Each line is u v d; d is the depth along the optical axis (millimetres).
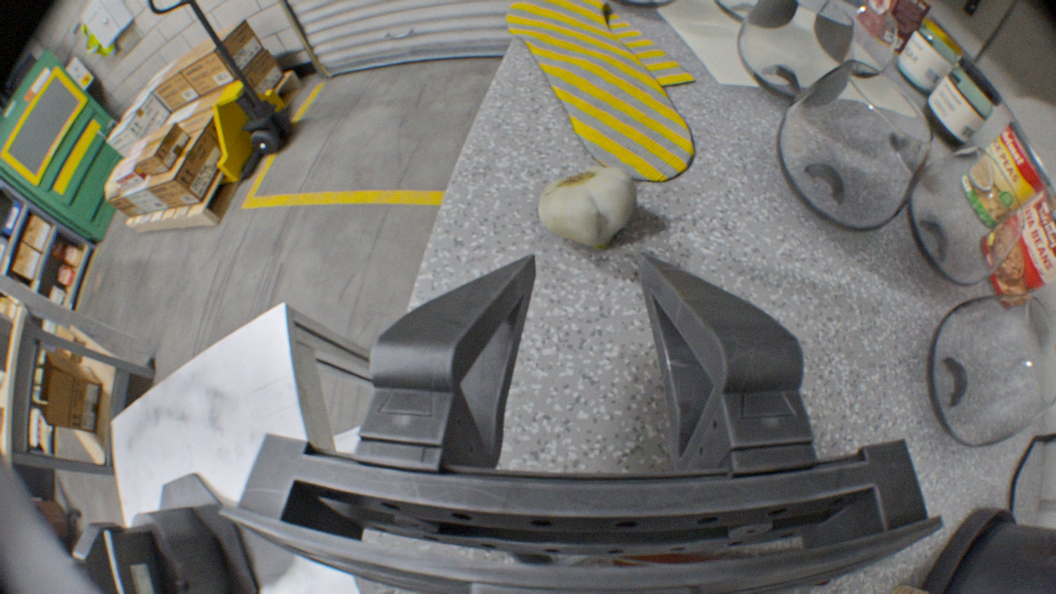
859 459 61
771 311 183
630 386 177
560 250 196
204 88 1121
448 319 88
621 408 174
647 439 170
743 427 67
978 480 140
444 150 1346
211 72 1028
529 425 174
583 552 83
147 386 1162
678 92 228
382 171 1340
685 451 97
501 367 117
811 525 73
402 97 1468
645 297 136
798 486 58
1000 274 161
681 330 97
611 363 180
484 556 159
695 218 199
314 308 1198
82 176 1091
